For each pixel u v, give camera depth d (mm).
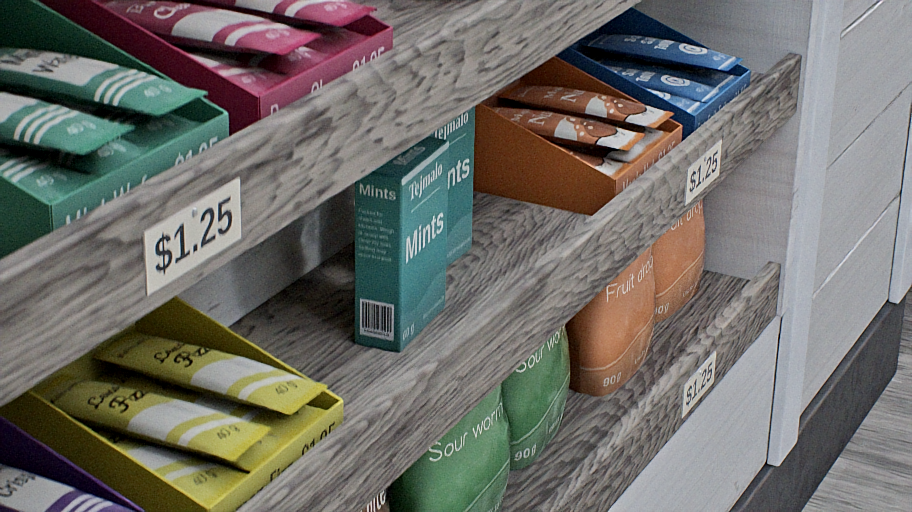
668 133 1406
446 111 1014
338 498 994
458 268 1241
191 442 938
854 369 1995
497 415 1293
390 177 1086
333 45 954
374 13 1100
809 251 1714
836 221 1836
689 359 1502
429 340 1145
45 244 736
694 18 1635
